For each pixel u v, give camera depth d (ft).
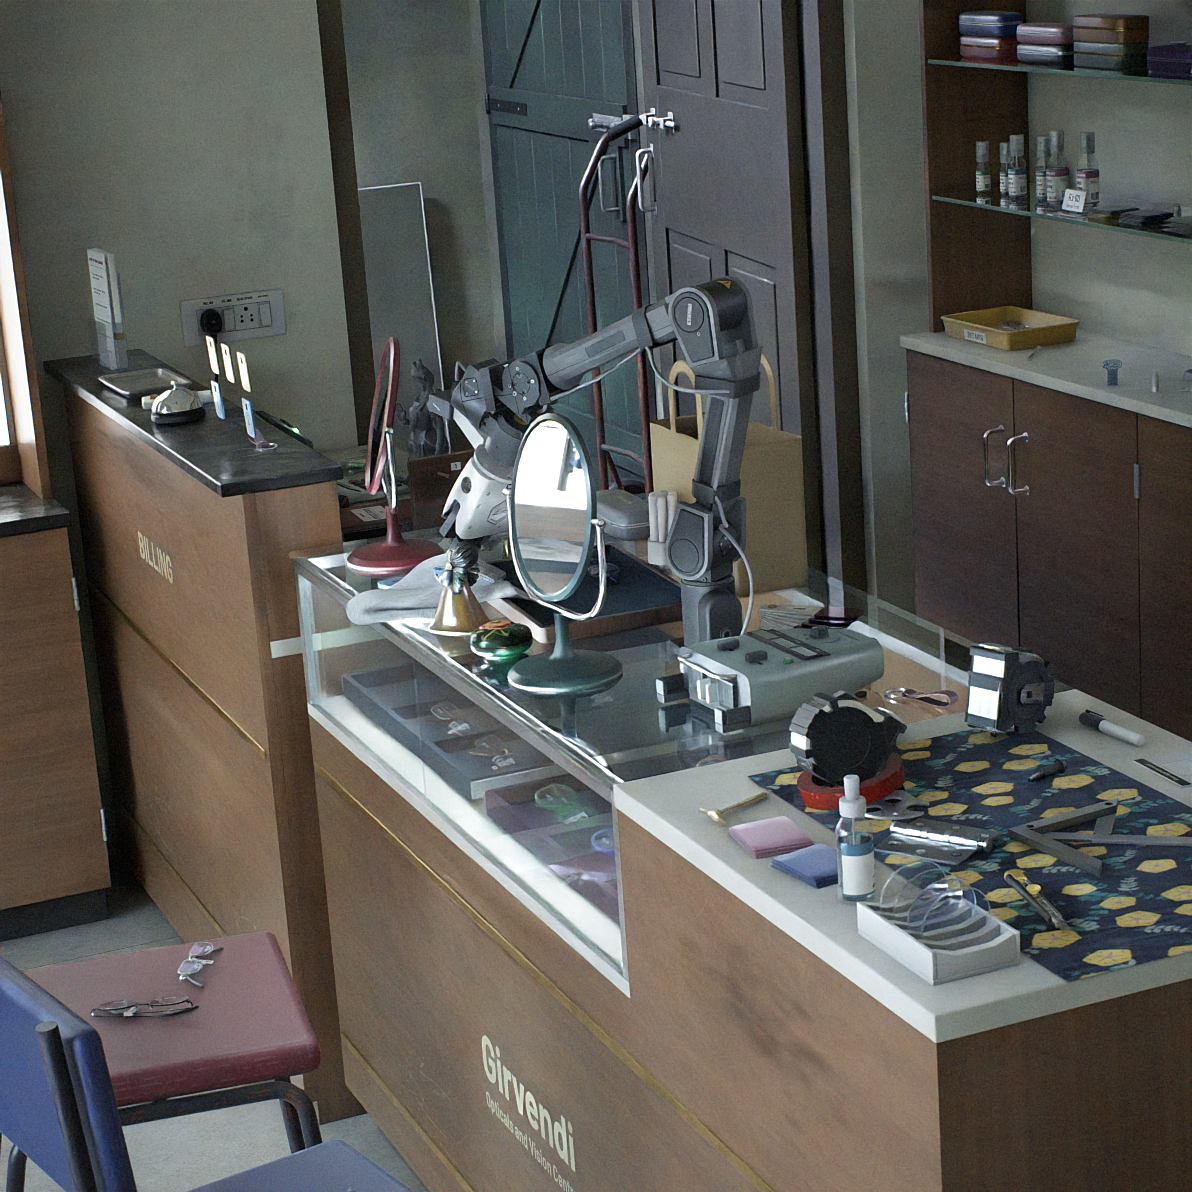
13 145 15.779
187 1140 13.185
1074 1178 7.379
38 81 15.755
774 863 8.145
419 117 26.428
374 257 26.290
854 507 18.717
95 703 16.727
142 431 13.646
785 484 11.072
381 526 14.406
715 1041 8.528
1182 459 14.668
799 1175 8.083
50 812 15.576
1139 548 15.207
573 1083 9.895
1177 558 14.870
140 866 16.149
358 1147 12.988
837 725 8.544
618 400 24.458
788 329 18.783
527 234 25.895
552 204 25.165
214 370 13.163
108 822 16.933
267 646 12.579
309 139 16.469
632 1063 9.240
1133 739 8.988
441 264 26.855
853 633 9.849
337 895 12.610
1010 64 17.125
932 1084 7.156
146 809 15.688
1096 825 8.260
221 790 13.775
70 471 16.340
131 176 16.091
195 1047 10.778
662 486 11.558
